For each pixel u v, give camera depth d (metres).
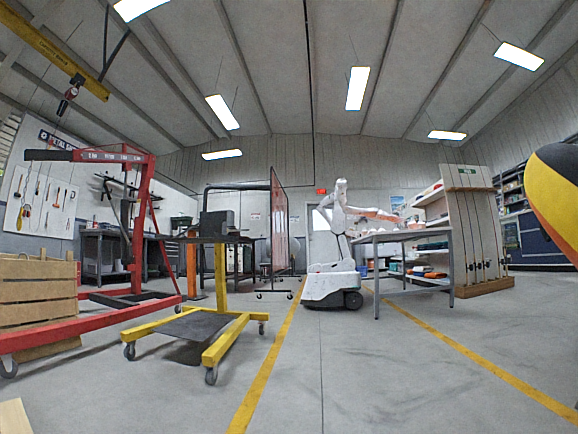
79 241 2.429
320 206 2.619
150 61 3.159
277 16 2.587
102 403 0.388
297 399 0.618
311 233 6.259
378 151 6.255
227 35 2.855
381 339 1.112
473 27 1.883
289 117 5.754
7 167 1.157
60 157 0.831
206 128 6.084
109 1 1.621
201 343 1.113
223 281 1.441
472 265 1.639
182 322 1.060
